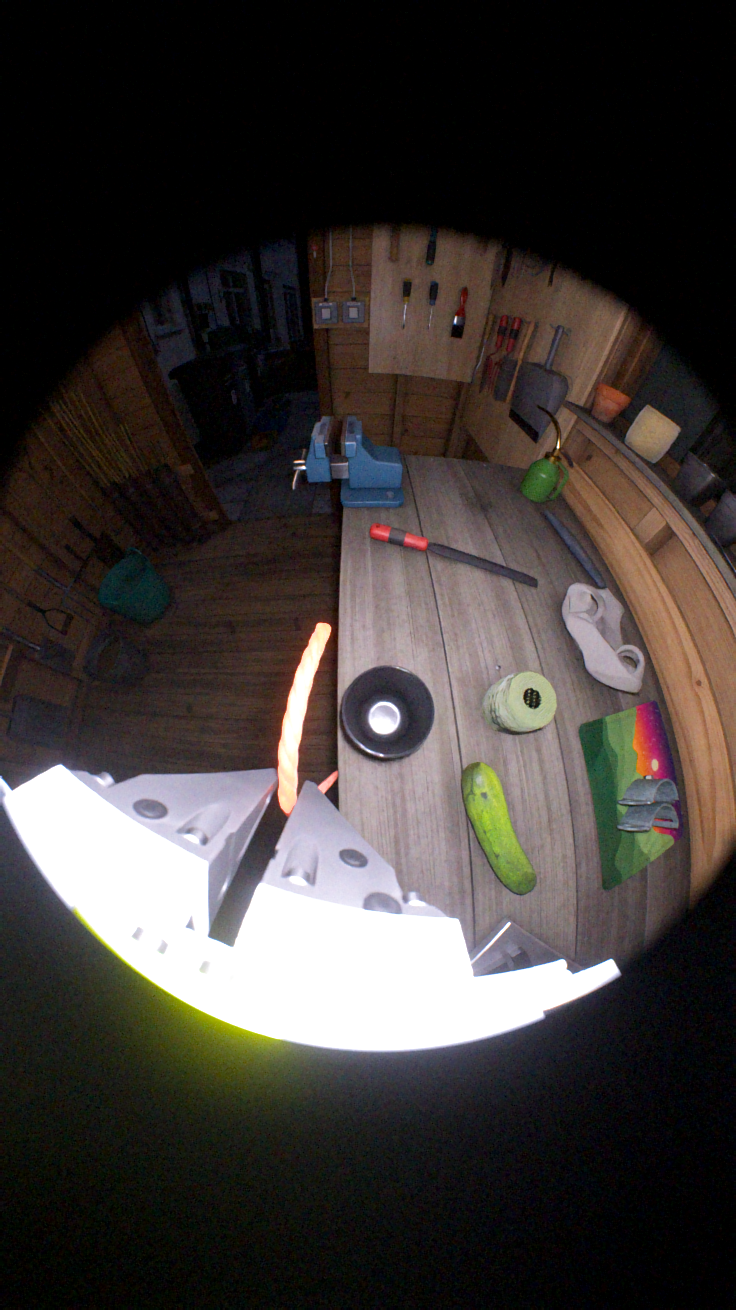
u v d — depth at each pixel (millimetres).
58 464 681
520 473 574
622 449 302
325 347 750
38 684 749
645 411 239
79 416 668
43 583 787
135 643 1224
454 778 264
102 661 984
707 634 275
